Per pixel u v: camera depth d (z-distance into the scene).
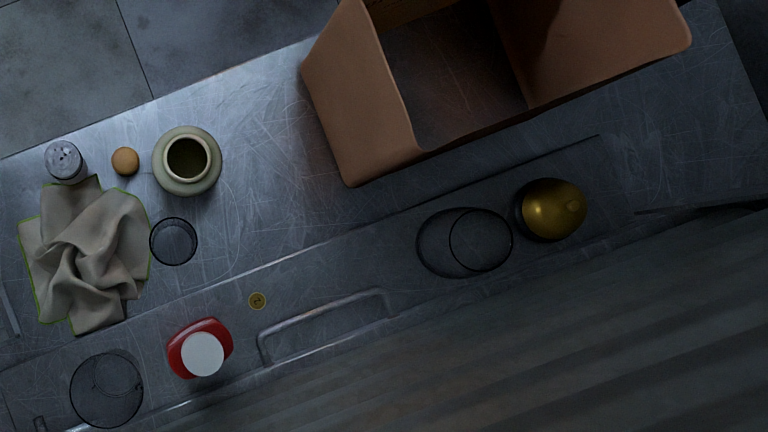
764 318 0.469
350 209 0.938
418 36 0.944
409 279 0.881
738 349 0.415
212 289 0.880
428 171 0.939
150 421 0.835
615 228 0.883
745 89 0.943
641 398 0.402
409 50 0.944
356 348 0.838
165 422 0.835
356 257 0.882
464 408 0.483
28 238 0.921
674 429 0.349
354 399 0.623
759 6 1.614
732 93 0.942
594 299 0.637
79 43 1.851
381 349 0.777
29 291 0.934
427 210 0.883
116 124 0.940
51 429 0.875
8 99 1.846
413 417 0.502
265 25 1.853
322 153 0.939
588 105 0.942
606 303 0.626
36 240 0.925
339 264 0.881
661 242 0.781
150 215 0.937
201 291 0.881
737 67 0.943
